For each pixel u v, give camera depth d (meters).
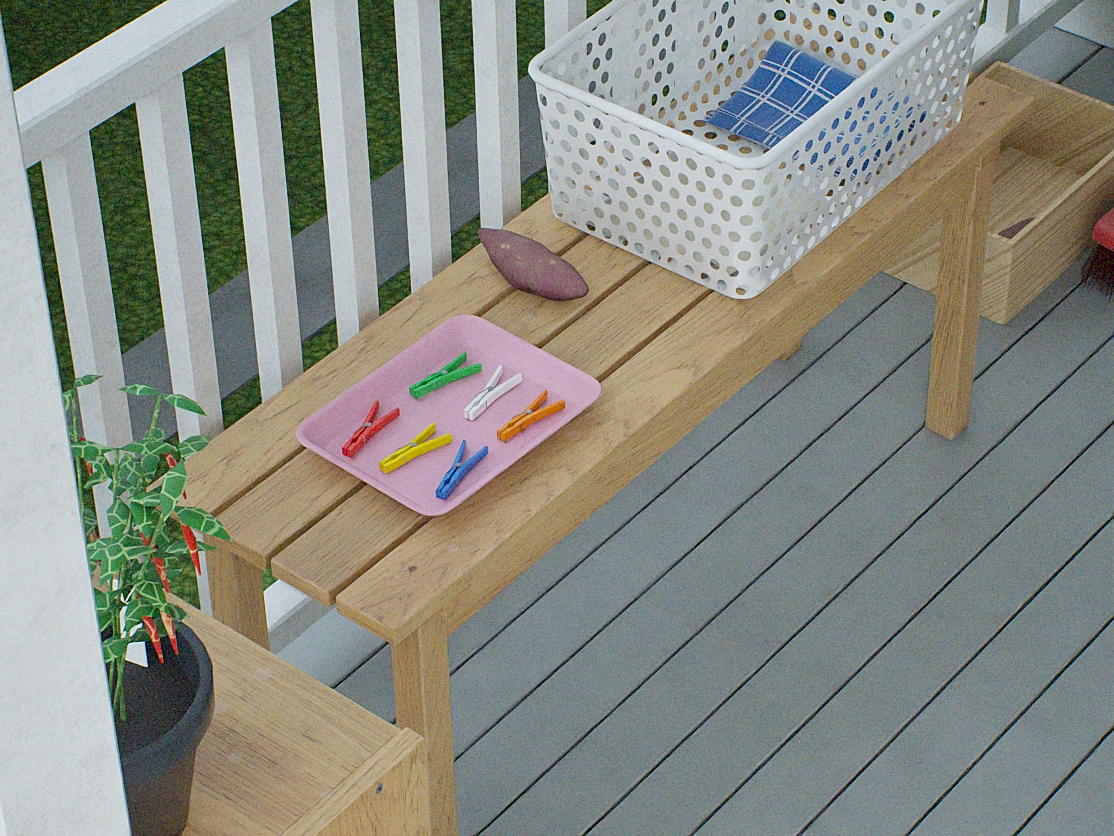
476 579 2.845
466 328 3.044
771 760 3.227
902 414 3.668
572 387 2.976
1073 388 3.702
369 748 2.093
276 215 2.923
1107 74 4.233
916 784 3.197
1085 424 3.649
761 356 3.132
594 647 3.363
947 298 3.504
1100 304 3.830
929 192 3.255
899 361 3.748
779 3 3.418
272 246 2.938
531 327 3.068
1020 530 3.503
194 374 2.922
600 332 3.060
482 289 3.118
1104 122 3.958
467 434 2.934
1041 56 4.271
